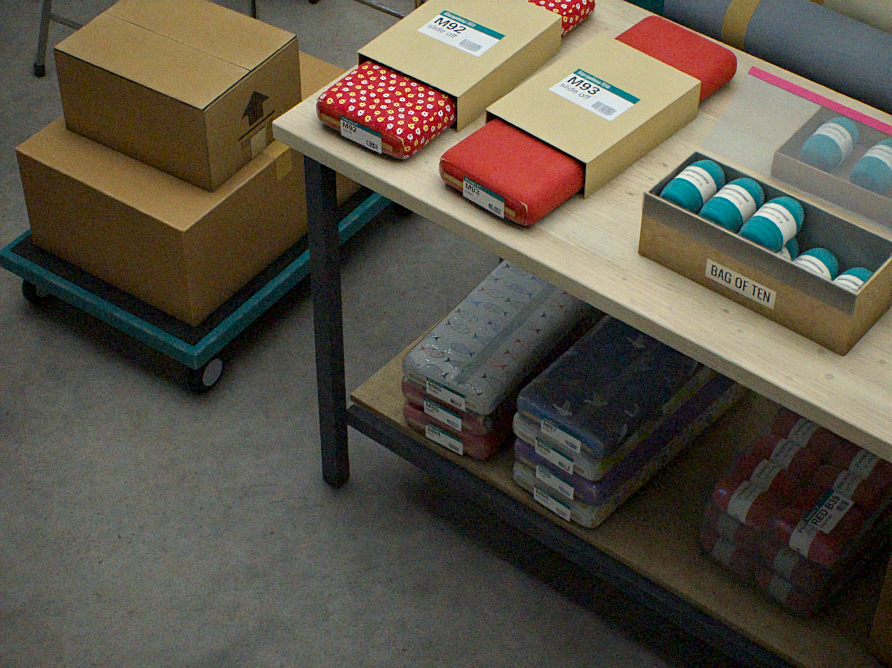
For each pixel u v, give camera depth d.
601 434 3.158
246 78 3.643
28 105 4.633
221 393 3.891
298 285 4.143
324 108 3.031
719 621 3.458
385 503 3.669
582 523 3.315
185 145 3.651
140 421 3.830
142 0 3.833
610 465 3.229
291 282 3.938
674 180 2.771
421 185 2.963
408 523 3.631
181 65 3.662
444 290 4.133
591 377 3.256
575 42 3.260
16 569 3.541
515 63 3.125
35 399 3.876
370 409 3.566
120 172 3.744
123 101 3.683
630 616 3.466
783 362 2.669
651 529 3.335
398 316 4.069
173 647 3.408
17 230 4.277
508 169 2.890
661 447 3.362
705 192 2.767
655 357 3.294
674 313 2.744
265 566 3.549
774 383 2.640
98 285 3.884
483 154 2.918
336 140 3.049
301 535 3.607
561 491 3.295
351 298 4.112
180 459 3.753
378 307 4.090
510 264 3.575
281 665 3.379
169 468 3.734
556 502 3.329
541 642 3.420
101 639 3.420
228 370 3.942
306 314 4.072
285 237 3.941
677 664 3.386
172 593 3.500
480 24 3.168
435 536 3.607
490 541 3.598
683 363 3.289
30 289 4.033
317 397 3.884
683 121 3.070
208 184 3.686
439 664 3.383
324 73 4.000
